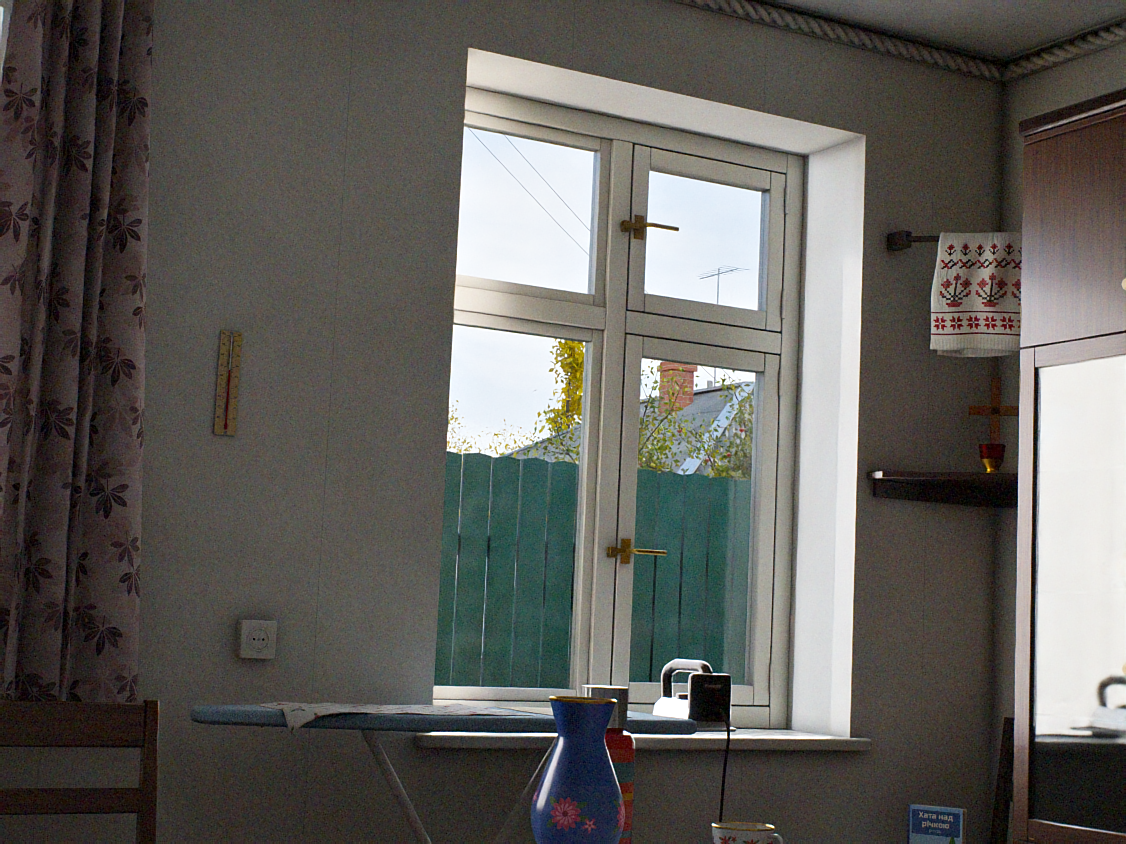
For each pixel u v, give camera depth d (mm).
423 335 3696
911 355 4347
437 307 3717
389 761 3582
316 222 3598
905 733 4243
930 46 4440
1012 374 4436
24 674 3154
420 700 3626
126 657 3239
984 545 4414
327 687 3529
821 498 4346
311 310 3577
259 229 3536
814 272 4462
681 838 3909
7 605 3172
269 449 3509
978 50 4471
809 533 4375
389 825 3571
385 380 3645
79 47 3280
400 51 3723
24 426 3162
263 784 3448
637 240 4275
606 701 2224
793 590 4410
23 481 3129
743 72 4162
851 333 4304
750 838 2407
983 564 4408
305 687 3506
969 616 4371
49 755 3252
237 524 3464
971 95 4514
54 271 3250
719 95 4123
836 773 4132
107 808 3086
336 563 3560
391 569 3618
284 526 3512
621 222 4245
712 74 4117
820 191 4473
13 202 3212
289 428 3533
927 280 4392
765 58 4198
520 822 3717
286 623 3498
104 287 3305
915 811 4044
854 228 4334
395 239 3682
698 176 4388
